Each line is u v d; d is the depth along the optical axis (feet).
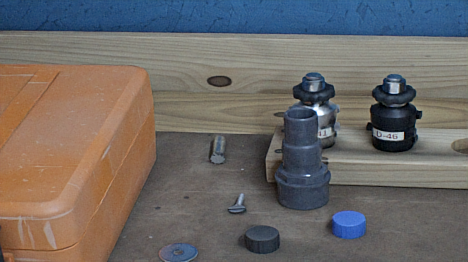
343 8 4.318
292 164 3.559
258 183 3.820
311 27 4.390
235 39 4.395
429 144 3.796
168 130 4.242
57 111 3.488
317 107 3.716
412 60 4.331
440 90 4.393
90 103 3.533
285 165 3.592
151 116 3.839
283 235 3.500
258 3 4.361
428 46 4.283
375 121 3.712
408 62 4.339
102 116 3.439
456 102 4.356
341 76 4.423
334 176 3.757
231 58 4.450
